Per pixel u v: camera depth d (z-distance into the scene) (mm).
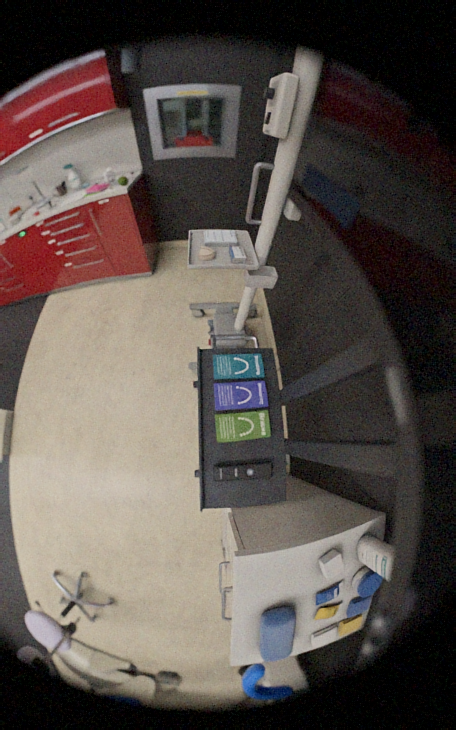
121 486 1070
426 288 60
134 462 1129
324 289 661
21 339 1480
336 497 523
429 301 60
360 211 92
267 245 574
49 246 1064
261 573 281
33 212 864
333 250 143
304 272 796
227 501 388
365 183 74
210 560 891
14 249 960
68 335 1466
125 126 593
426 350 67
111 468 1110
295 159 274
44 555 810
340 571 239
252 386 470
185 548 926
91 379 1324
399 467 81
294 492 677
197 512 1018
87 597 706
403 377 86
